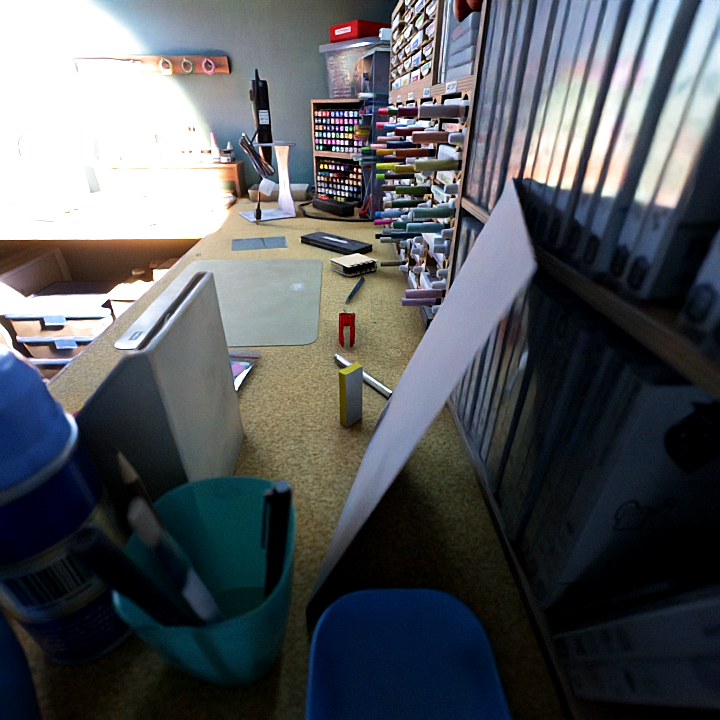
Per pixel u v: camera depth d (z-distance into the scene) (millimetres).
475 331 161
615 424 187
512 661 251
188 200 1502
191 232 1153
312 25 1423
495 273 178
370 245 976
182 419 264
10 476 177
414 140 432
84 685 240
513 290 133
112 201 1415
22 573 198
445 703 228
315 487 367
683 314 151
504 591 288
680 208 151
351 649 249
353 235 1118
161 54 1448
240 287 782
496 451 333
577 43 207
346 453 404
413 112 522
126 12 1383
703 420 178
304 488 366
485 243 259
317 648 224
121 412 239
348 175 1440
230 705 232
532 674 245
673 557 236
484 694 218
